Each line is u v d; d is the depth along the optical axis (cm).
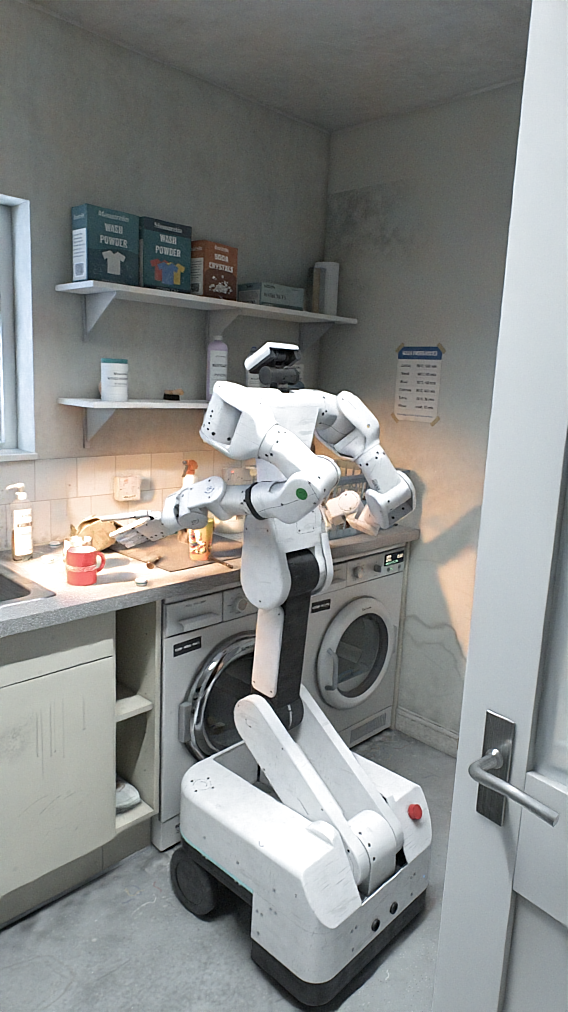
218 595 211.4
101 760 189.3
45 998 163.0
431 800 247.7
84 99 214.4
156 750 205.5
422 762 272.3
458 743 95.8
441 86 241.2
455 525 267.1
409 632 288.0
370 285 285.0
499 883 90.7
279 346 176.1
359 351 292.5
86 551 191.7
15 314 221.8
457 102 249.3
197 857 183.5
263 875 164.8
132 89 225.2
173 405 228.3
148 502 255.1
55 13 203.4
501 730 87.9
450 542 269.5
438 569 274.7
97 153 220.2
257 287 254.6
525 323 81.3
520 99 232.7
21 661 167.5
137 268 221.0
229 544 237.6
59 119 209.9
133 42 219.4
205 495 168.5
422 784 257.4
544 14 76.4
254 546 176.9
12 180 203.0
